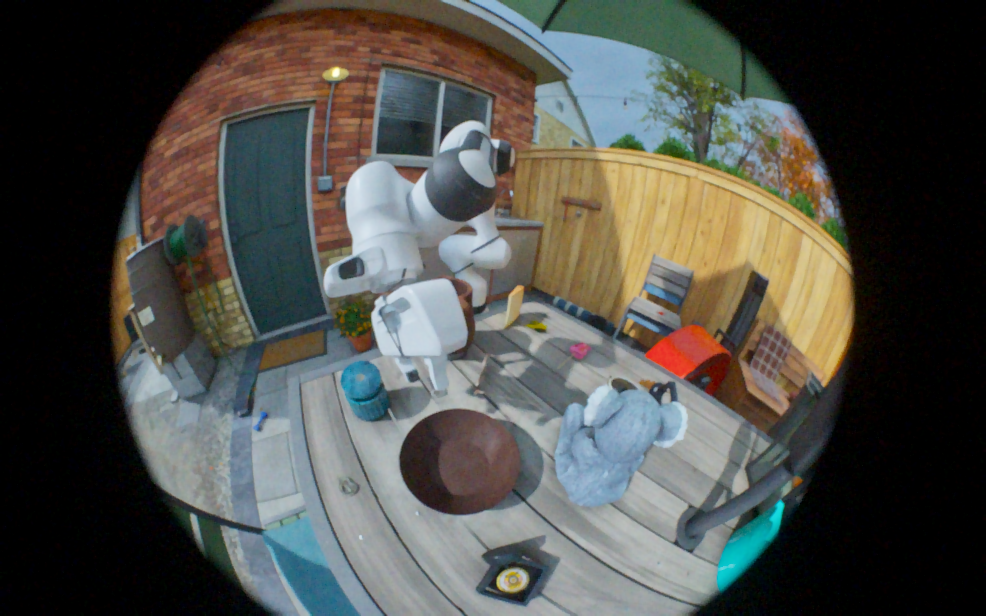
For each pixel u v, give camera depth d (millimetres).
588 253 2097
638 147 2032
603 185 1719
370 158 1415
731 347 863
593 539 164
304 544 166
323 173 1240
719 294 1106
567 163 1921
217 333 933
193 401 517
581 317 2178
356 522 170
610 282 1985
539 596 94
